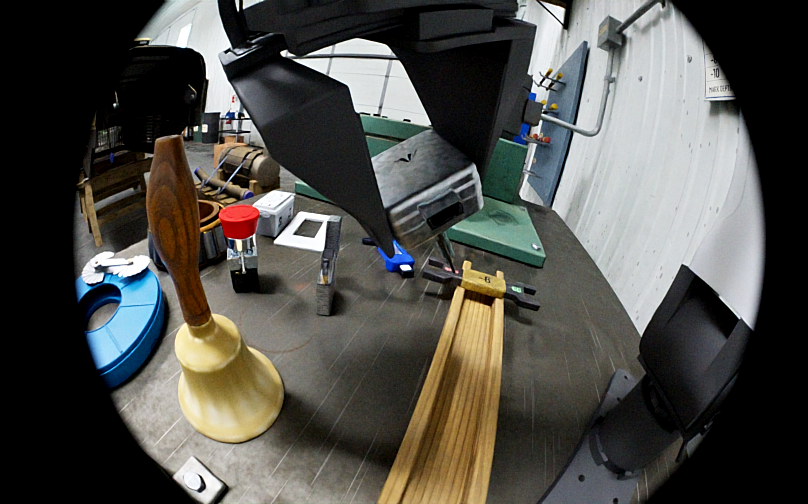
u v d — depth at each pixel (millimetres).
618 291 422
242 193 2109
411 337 227
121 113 1481
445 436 137
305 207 445
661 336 93
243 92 54
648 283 334
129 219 1496
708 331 65
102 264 120
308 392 152
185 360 89
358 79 4380
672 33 231
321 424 133
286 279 257
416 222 103
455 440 135
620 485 85
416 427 129
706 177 215
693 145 245
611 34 470
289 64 62
